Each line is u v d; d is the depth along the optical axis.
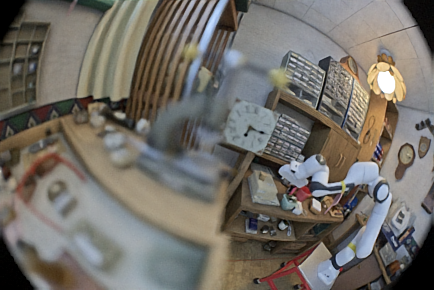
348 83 0.494
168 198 0.178
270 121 0.563
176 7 0.287
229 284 0.459
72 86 0.213
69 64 0.153
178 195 0.191
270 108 0.738
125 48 0.277
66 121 0.201
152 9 0.258
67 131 0.175
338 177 0.702
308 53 0.717
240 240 0.891
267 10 0.648
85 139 0.198
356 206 0.666
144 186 0.179
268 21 0.702
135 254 0.098
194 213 0.168
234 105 0.580
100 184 0.161
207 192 0.184
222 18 0.481
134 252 0.100
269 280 0.386
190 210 0.171
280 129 0.782
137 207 0.139
